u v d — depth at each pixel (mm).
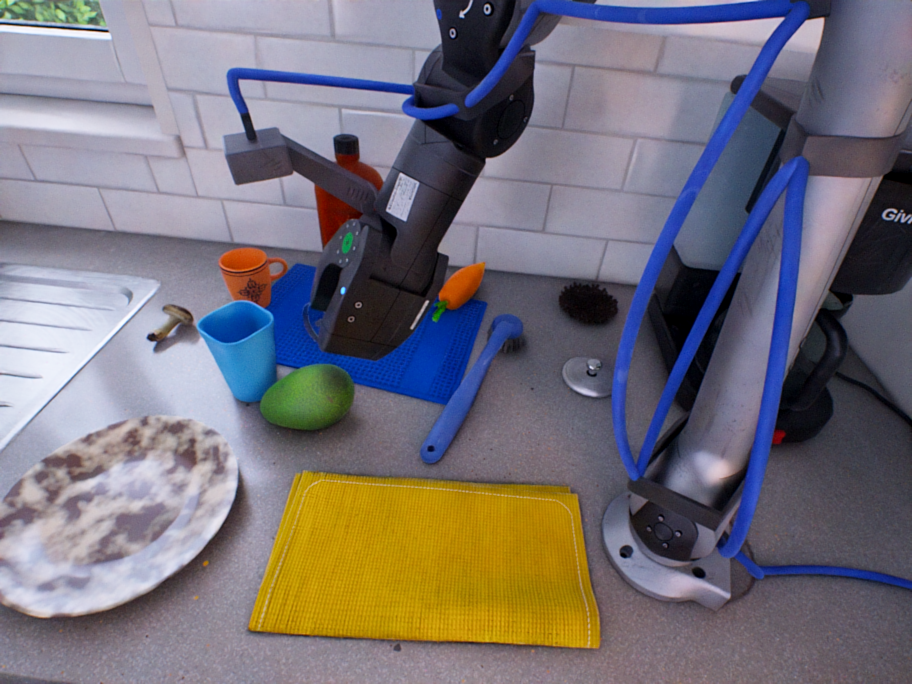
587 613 391
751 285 278
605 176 691
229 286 639
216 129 687
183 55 627
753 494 245
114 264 737
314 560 417
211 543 427
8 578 376
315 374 495
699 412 342
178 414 531
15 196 778
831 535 479
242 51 620
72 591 376
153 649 361
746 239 237
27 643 357
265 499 463
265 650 368
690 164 670
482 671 369
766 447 232
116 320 636
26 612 356
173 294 692
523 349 659
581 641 381
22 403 531
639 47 586
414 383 591
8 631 361
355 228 402
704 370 589
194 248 788
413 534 443
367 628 381
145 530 425
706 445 344
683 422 400
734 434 328
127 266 736
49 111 742
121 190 761
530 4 286
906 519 499
